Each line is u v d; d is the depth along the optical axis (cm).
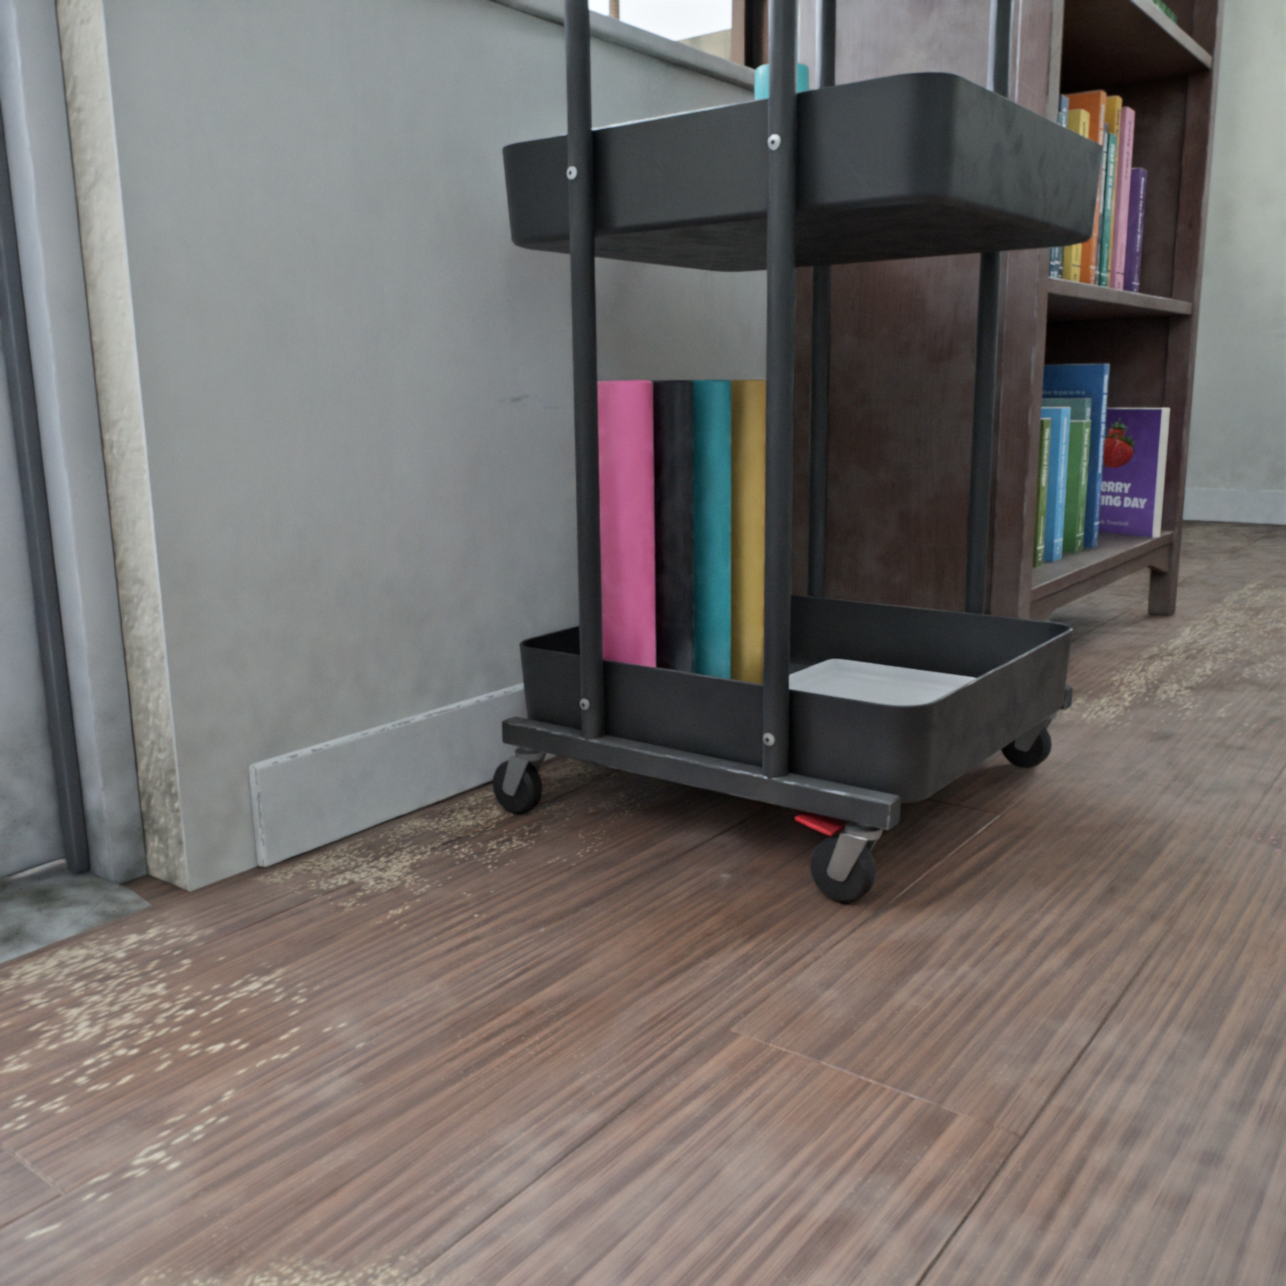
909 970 79.2
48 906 89.5
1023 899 89.7
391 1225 55.8
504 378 114.4
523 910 89.1
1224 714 138.1
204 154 87.1
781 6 79.6
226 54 87.5
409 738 108.4
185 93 85.3
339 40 95.1
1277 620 190.7
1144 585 224.7
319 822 101.2
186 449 88.7
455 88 105.3
